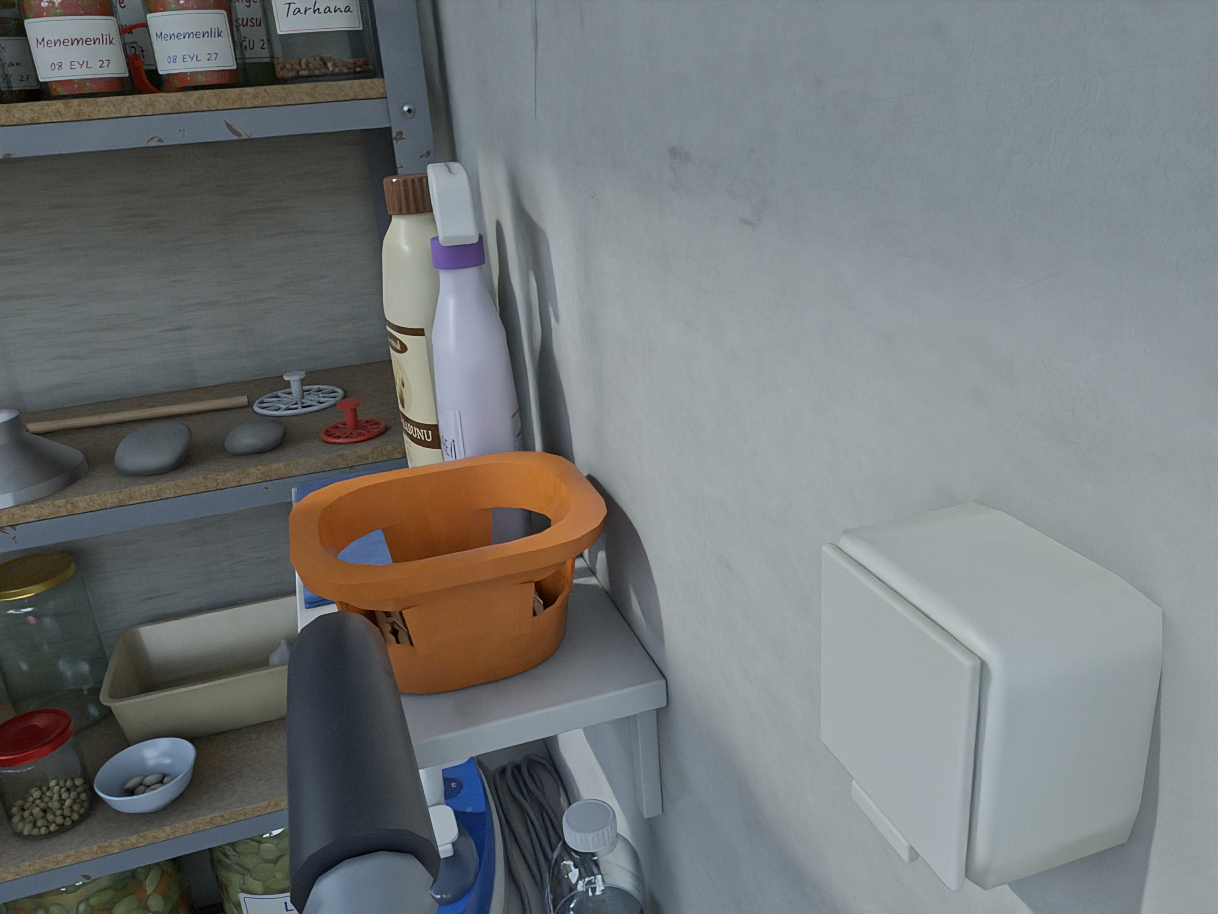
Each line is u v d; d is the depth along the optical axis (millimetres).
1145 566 195
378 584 474
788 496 346
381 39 829
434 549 614
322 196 1190
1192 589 185
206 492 910
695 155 372
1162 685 196
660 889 633
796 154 299
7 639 1243
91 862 994
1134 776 204
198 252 1167
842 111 270
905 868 312
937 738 197
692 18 353
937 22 226
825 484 318
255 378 1235
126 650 1215
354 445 953
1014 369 222
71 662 1278
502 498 616
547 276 634
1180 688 192
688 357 417
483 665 532
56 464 903
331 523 567
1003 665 184
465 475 611
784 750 391
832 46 269
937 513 239
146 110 795
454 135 878
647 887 668
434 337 640
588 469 620
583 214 530
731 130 339
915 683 202
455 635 517
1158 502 189
